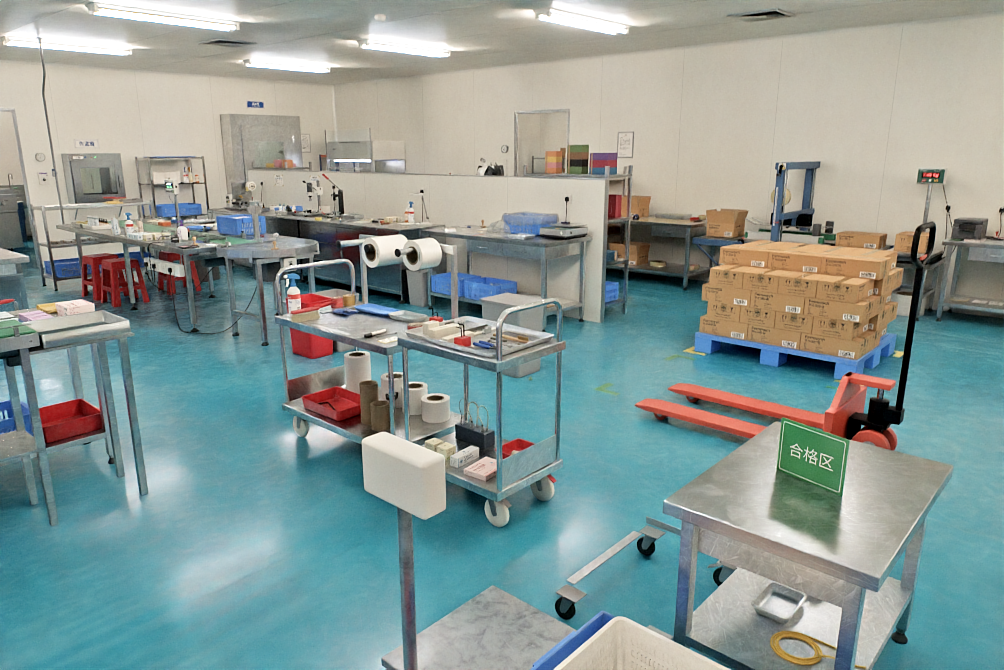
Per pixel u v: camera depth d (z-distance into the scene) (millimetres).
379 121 12244
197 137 11257
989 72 6443
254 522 3082
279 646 2309
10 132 13206
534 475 3076
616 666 1922
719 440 3923
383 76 11604
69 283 8714
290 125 12087
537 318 5022
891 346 5488
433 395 3738
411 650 1896
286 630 2386
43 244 8327
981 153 6596
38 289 8343
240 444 3902
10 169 13302
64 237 10106
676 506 1939
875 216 7298
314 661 2241
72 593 2592
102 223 7652
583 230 6361
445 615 2459
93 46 7981
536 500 3262
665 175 8802
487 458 3180
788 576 1836
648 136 8858
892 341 5487
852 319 4846
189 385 4891
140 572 2720
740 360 5403
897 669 2193
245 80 11681
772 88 7746
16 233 11538
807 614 2141
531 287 7085
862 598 1696
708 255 7778
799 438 2066
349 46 8246
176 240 6292
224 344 5925
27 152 9605
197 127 11231
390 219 7943
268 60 9481
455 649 2157
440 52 8523
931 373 5068
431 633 2229
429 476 1684
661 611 2474
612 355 5551
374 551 2854
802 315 5070
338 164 13182
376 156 11500
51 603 2535
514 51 8736
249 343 5952
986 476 3477
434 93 11226
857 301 4830
